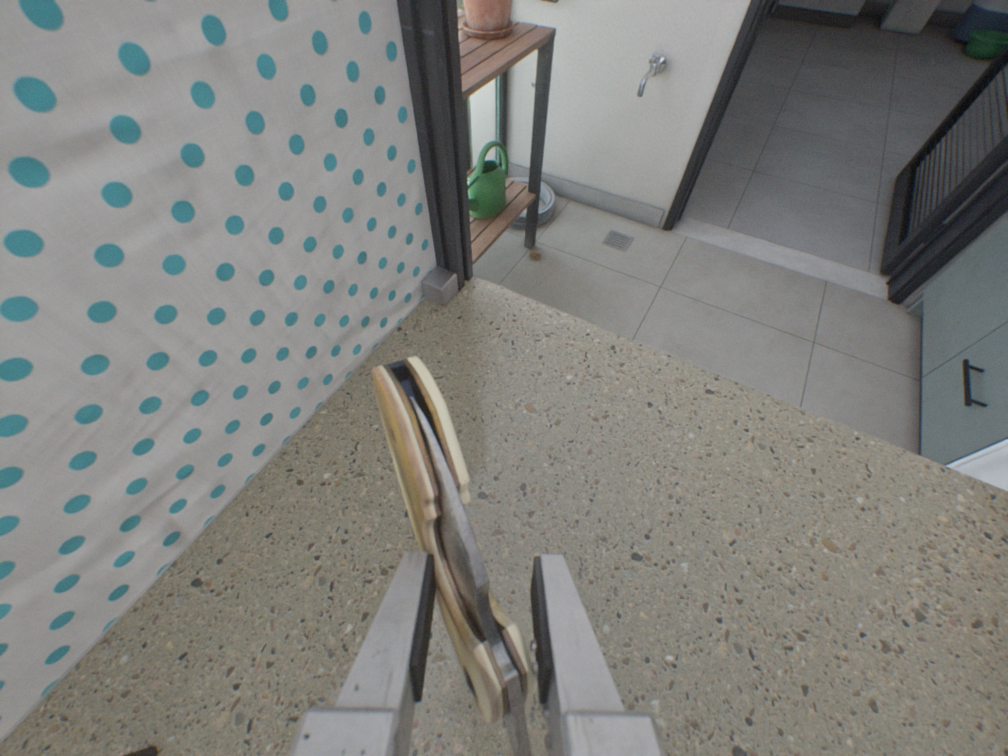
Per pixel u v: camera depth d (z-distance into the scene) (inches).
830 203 81.79
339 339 19.31
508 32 47.85
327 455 18.75
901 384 57.44
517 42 47.02
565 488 17.81
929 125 99.61
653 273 70.59
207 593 15.59
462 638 4.75
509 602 15.36
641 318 64.74
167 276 11.69
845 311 65.31
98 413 11.62
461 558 4.50
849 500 17.44
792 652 14.44
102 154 9.42
